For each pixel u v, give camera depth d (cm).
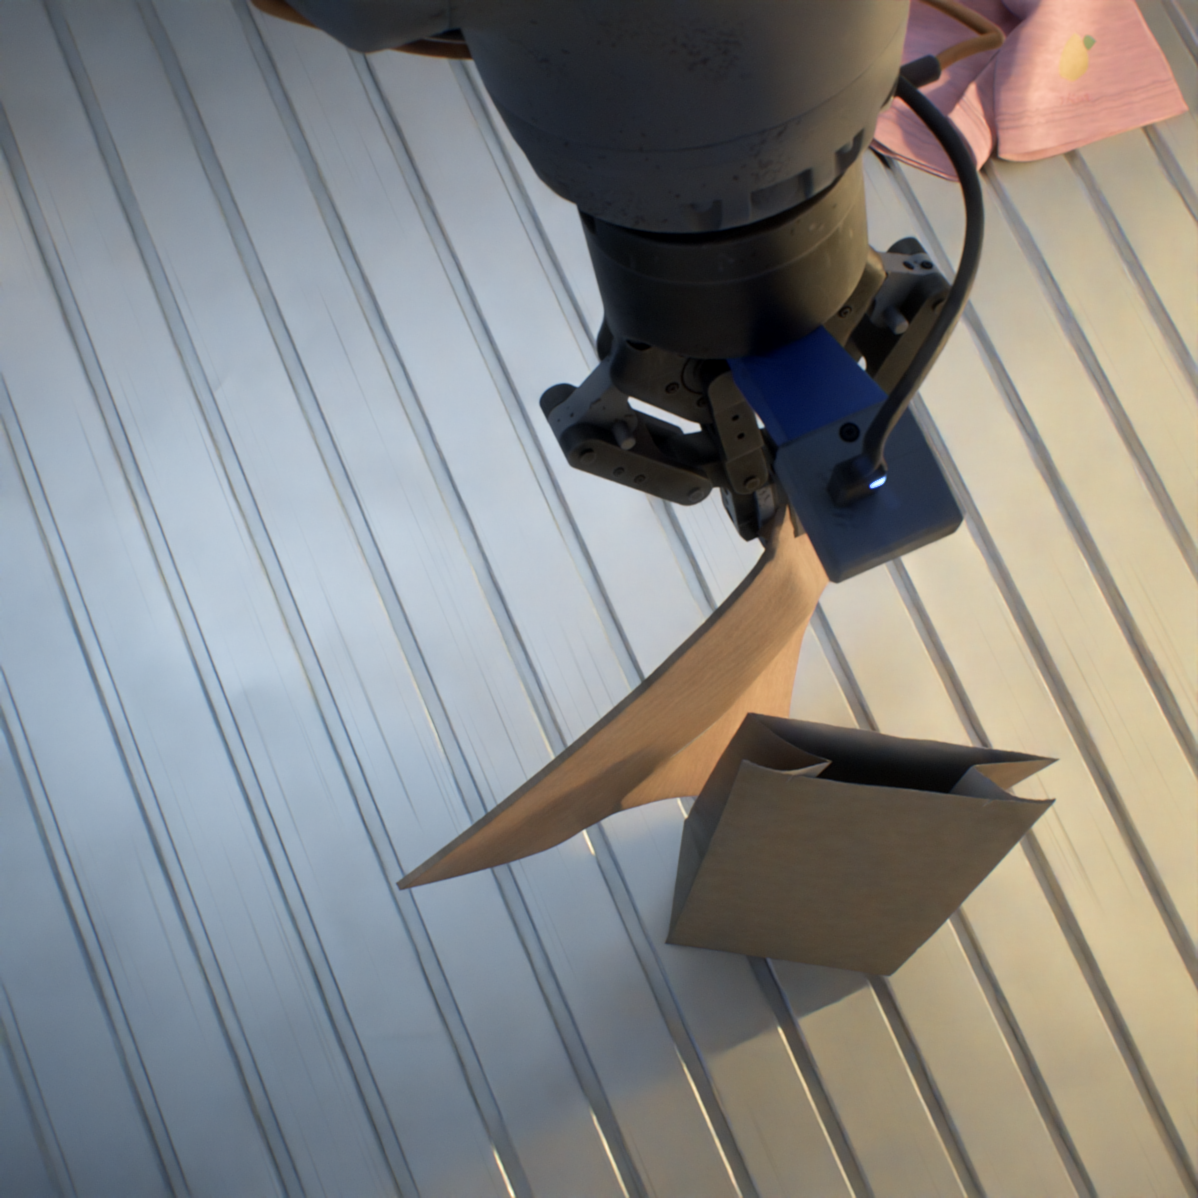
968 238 41.3
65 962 90.5
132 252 100.7
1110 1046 91.7
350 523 98.4
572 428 49.9
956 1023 91.7
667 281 43.5
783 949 89.4
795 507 44.1
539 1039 90.6
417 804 93.4
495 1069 90.1
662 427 53.6
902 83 43.7
